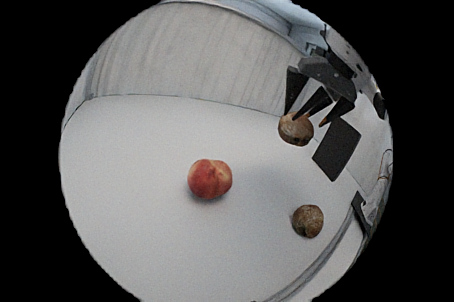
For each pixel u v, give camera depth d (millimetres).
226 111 896
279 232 291
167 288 126
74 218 101
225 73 913
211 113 778
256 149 594
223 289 156
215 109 861
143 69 647
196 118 660
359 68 84
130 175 285
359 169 808
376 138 609
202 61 806
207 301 126
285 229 302
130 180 275
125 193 243
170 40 609
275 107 1294
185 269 172
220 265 198
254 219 307
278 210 351
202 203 302
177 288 134
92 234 124
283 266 213
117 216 194
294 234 294
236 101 1098
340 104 220
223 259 210
